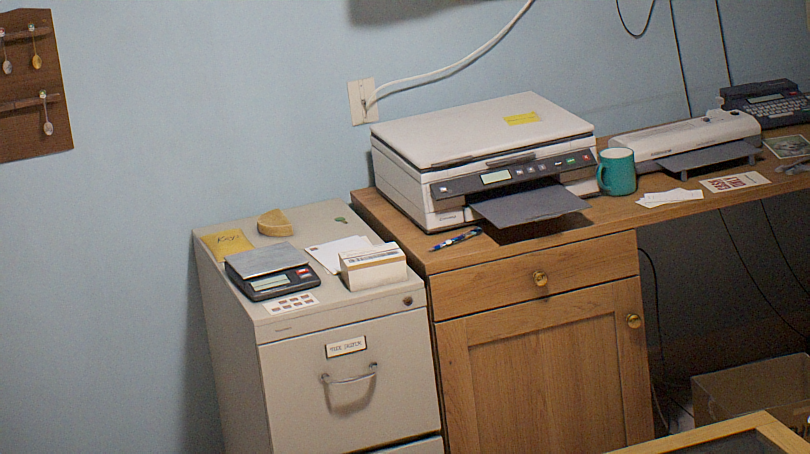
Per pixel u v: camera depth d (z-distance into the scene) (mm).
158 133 4139
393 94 4274
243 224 4168
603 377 3891
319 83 4219
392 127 4115
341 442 3691
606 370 3889
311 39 4193
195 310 4248
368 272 3667
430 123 4106
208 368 4285
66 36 4038
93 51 4061
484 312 3776
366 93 4249
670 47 4445
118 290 4187
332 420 3676
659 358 4593
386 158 4070
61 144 4074
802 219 4642
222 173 4199
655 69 4446
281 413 3642
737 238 4602
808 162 4007
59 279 4144
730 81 4472
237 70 4160
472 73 4318
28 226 4100
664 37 4435
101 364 4212
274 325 3603
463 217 3885
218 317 4029
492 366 3814
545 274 3762
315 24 4189
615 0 4380
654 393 4241
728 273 4615
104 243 4156
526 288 3790
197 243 4133
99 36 4058
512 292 3783
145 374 4246
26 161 4070
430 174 3841
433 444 3748
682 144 4074
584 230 3799
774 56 4527
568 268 3807
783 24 4516
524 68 4351
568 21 4358
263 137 4209
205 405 4302
